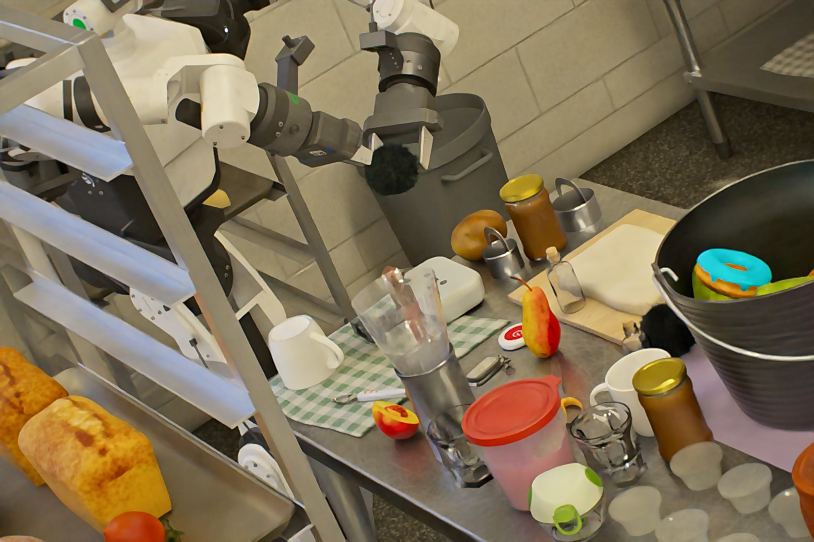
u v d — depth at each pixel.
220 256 3.571
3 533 2.631
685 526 2.632
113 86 2.163
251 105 2.983
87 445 2.467
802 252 2.872
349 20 5.274
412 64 3.245
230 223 4.880
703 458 2.744
